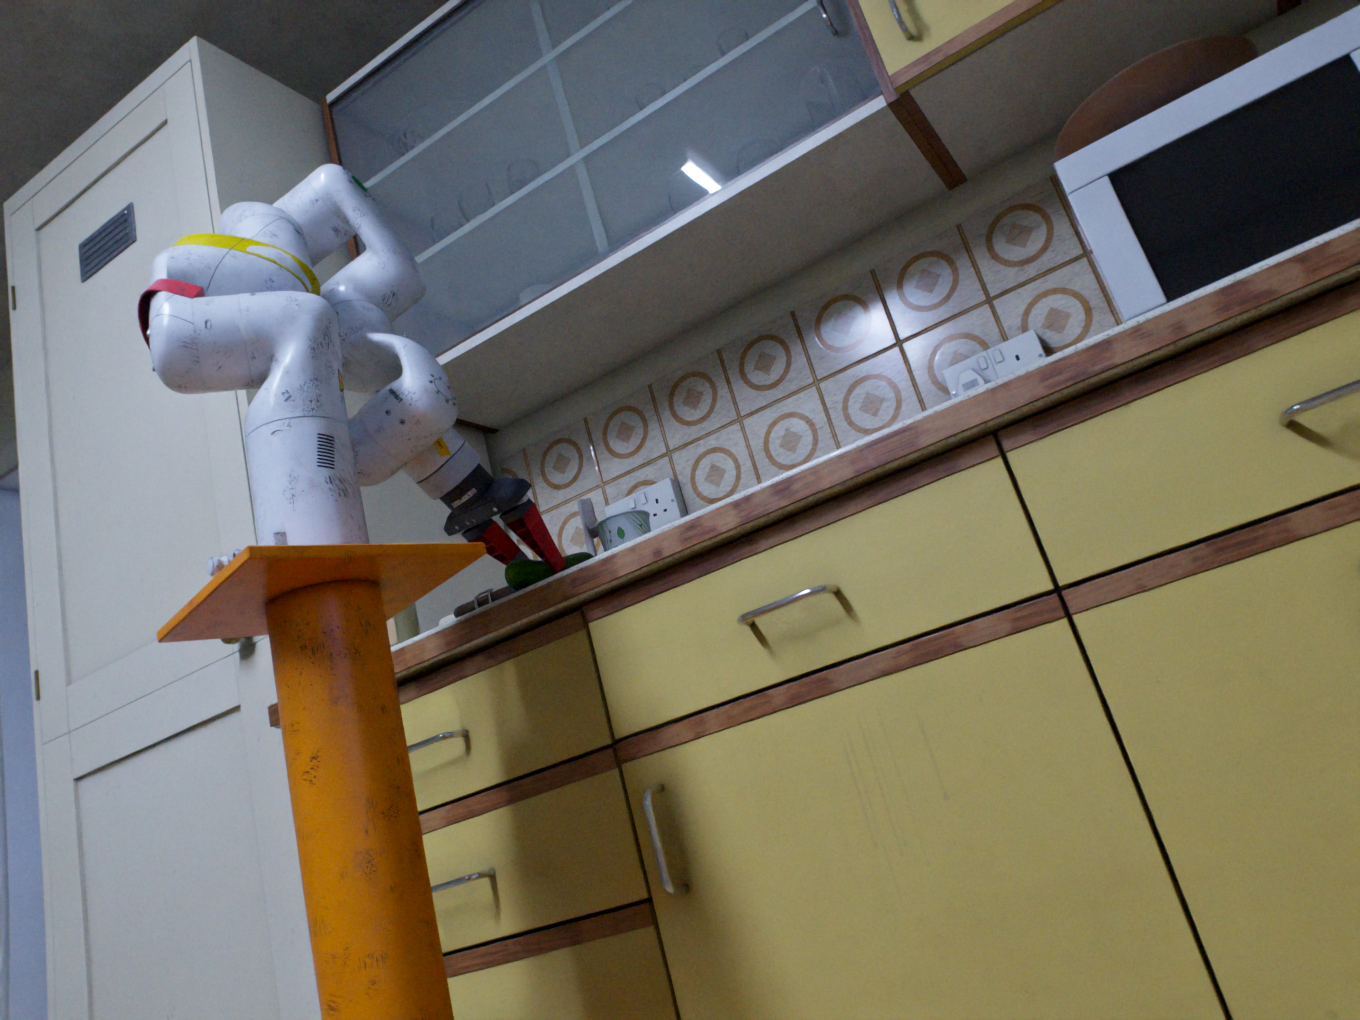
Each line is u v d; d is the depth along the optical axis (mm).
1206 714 842
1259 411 858
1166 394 896
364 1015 797
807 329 1725
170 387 993
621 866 1086
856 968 949
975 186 1626
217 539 1542
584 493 1901
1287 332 856
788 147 1455
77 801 1605
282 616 906
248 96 1831
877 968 940
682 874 1050
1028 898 887
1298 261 841
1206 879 824
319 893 833
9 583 2882
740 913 1013
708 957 1022
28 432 1835
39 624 1723
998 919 896
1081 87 1477
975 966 899
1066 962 864
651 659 1108
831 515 1029
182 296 999
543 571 1223
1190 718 848
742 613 1063
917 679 963
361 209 1235
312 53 2270
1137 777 861
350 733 871
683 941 1038
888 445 989
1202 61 1152
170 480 1621
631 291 1663
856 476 1001
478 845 1182
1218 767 832
